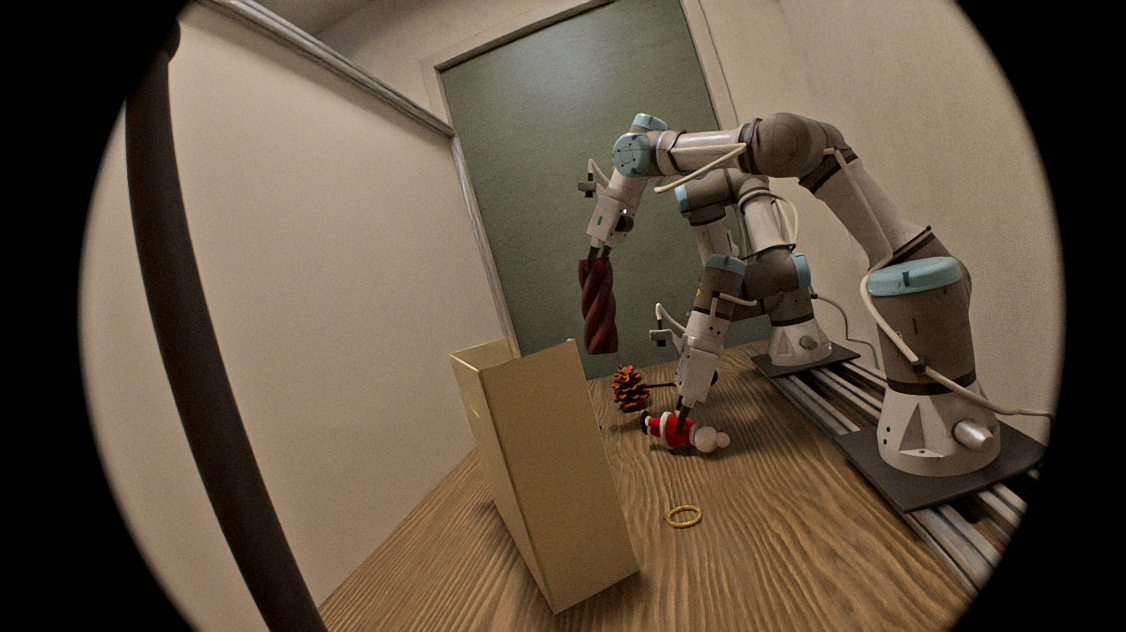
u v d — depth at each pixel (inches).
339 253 29.27
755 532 17.79
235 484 4.84
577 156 58.57
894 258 18.99
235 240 21.17
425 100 60.88
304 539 20.57
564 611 16.29
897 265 17.28
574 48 56.83
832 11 38.45
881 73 34.25
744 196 31.12
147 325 15.70
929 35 26.03
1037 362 23.68
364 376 28.70
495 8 57.15
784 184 52.50
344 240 30.12
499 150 60.72
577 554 16.62
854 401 24.53
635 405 38.00
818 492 19.07
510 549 21.85
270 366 21.61
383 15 60.67
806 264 27.59
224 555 16.23
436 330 39.54
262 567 4.86
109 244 14.42
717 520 19.49
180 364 4.65
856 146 43.19
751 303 27.22
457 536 24.58
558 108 58.30
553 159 59.29
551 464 16.40
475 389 17.99
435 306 40.48
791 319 33.86
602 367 61.42
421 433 33.25
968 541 11.62
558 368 16.66
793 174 19.07
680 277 57.68
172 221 4.76
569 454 16.68
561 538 16.42
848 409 25.63
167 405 15.80
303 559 20.11
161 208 4.65
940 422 14.96
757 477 22.08
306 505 21.37
